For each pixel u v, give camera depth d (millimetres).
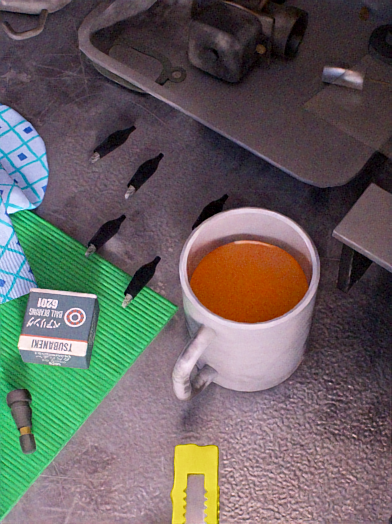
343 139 827
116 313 768
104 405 743
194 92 849
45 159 827
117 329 763
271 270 713
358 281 778
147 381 750
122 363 752
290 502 711
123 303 765
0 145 833
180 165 823
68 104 850
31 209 810
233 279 711
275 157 788
